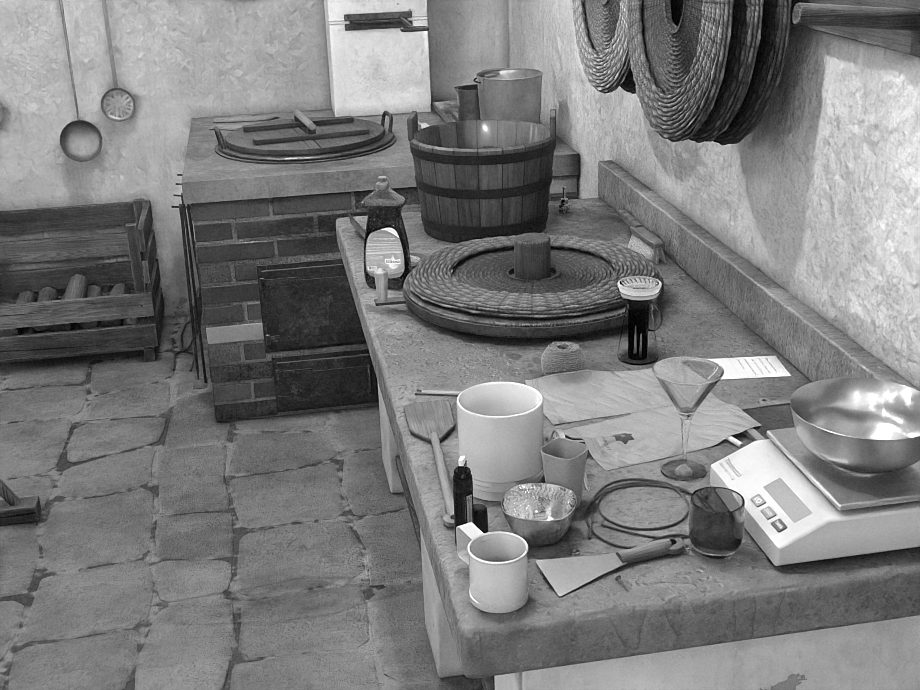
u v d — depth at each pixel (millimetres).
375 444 3890
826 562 1702
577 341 2521
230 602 3072
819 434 1710
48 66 4574
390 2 4520
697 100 2259
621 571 1696
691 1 2297
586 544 1767
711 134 2363
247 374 4030
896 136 1988
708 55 2186
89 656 2873
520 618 1599
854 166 2138
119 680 2784
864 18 1800
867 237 2117
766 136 2493
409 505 3247
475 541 1643
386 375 2388
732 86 2229
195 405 4222
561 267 2788
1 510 3453
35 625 3003
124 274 4885
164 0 4563
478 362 2431
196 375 4478
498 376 2360
